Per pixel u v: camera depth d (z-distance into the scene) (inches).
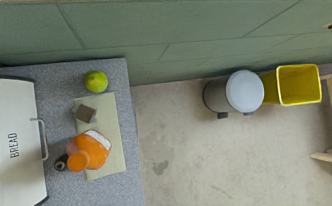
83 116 24.36
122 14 16.00
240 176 68.48
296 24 24.72
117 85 26.71
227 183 67.35
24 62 24.48
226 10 17.97
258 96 52.47
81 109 24.37
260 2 17.34
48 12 14.20
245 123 70.04
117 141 26.21
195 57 34.96
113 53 25.95
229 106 53.50
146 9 15.75
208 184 65.94
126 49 25.06
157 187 62.44
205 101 65.80
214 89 58.79
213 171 66.57
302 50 42.74
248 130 70.13
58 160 22.75
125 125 26.62
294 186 72.65
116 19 16.70
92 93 25.99
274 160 71.57
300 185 73.20
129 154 26.51
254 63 51.36
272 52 40.27
